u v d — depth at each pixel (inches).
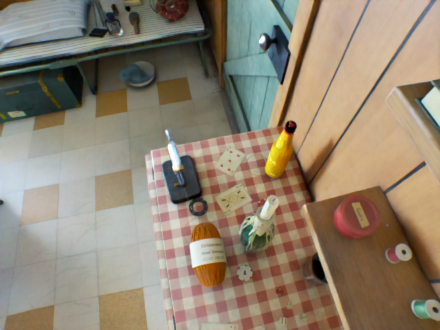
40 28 57.63
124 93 76.03
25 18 57.88
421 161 14.47
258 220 19.13
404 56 14.19
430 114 7.45
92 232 56.62
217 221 28.73
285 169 31.79
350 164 21.82
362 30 17.02
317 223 17.08
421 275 15.41
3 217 57.80
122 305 49.70
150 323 48.27
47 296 50.09
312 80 25.37
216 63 77.90
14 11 59.12
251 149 33.09
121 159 65.51
